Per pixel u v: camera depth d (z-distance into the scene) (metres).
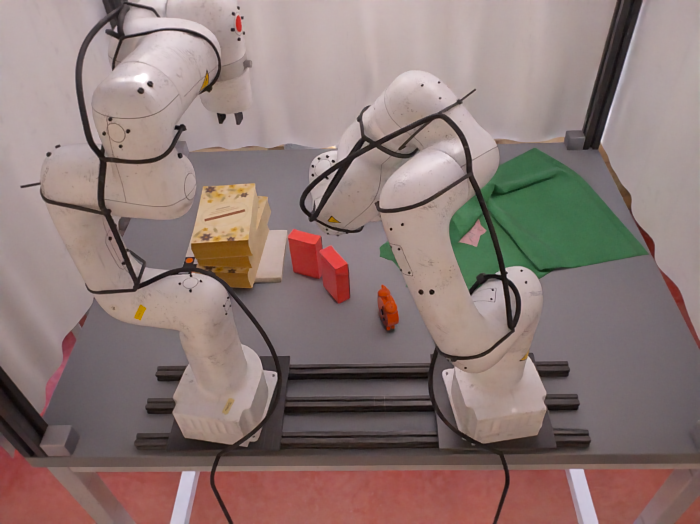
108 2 1.225
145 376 1.028
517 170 1.415
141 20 0.649
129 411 0.978
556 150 1.472
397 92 0.661
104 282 0.736
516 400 0.849
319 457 0.910
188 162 0.640
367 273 1.188
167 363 1.046
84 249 0.693
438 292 0.644
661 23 1.158
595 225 1.260
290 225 1.305
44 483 1.855
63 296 1.074
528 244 1.207
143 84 0.558
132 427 0.956
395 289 1.153
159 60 0.590
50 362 1.027
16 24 0.948
